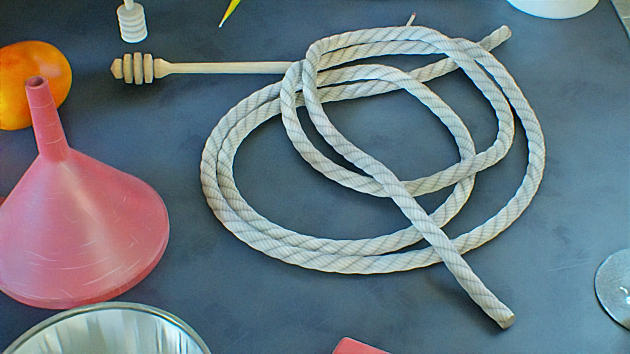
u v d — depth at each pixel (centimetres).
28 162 63.1
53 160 52.3
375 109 67.3
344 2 77.4
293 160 63.3
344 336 52.6
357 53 70.9
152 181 61.8
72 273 53.4
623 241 57.9
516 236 58.2
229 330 52.9
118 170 58.2
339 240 57.9
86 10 76.5
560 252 57.2
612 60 71.6
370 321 53.4
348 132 65.4
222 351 51.8
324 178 62.0
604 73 70.4
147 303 54.3
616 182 61.7
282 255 56.0
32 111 50.1
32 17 75.8
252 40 73.5
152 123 66.1
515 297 54.7
